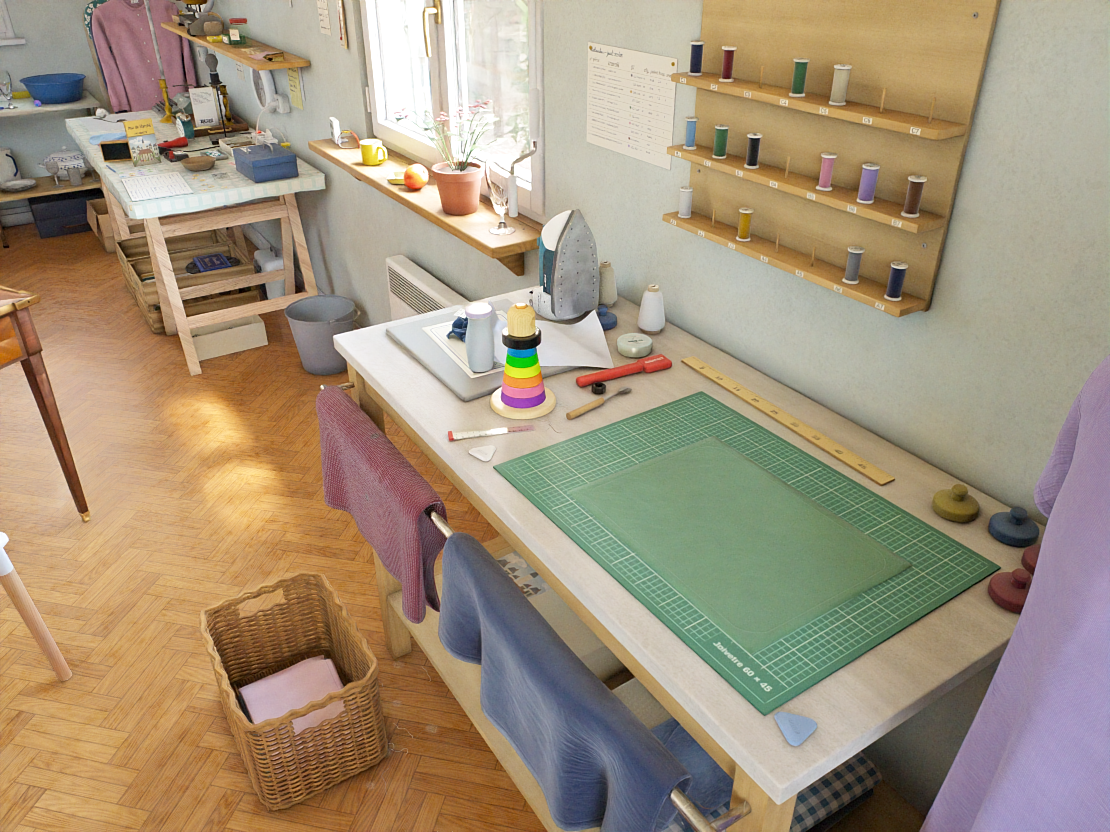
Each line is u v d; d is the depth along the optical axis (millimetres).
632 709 1701
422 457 3070
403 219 3030
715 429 1491
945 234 1271
